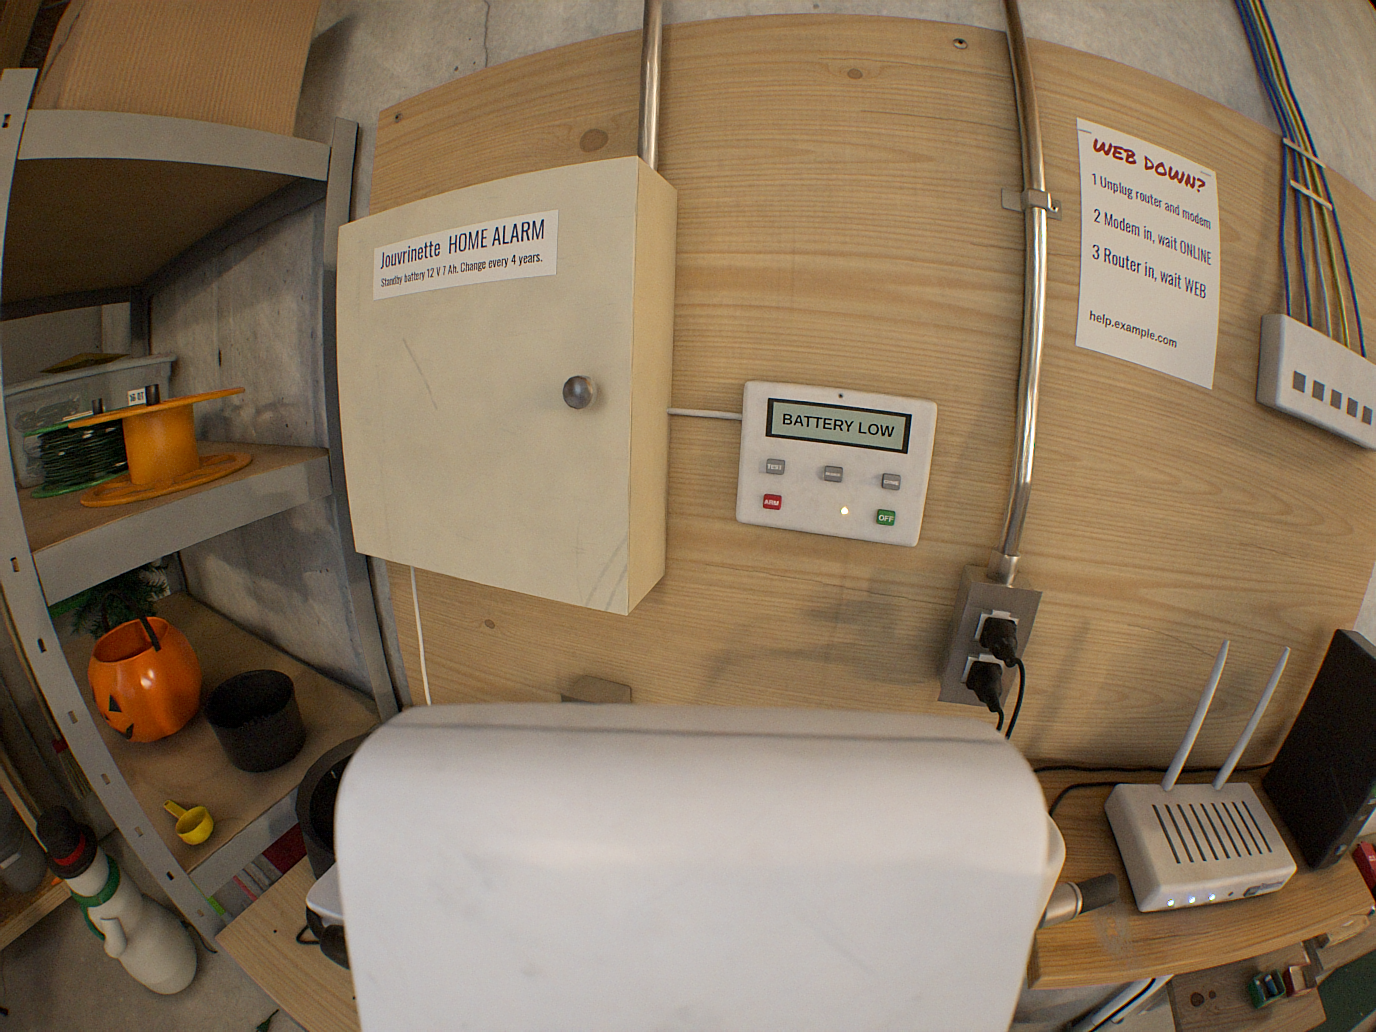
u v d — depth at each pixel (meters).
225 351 0.690
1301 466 0.232
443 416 0.422
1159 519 0.316
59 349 0.842
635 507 0.401
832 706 0.476
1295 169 0.140
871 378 0.382
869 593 0.432
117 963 0.615
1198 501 0.295
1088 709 0.381
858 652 0.451
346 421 0.467
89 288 0.614
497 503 0.427
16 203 0.197
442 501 0.449
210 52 0.262
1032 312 0.305
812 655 0.468
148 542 0.354
